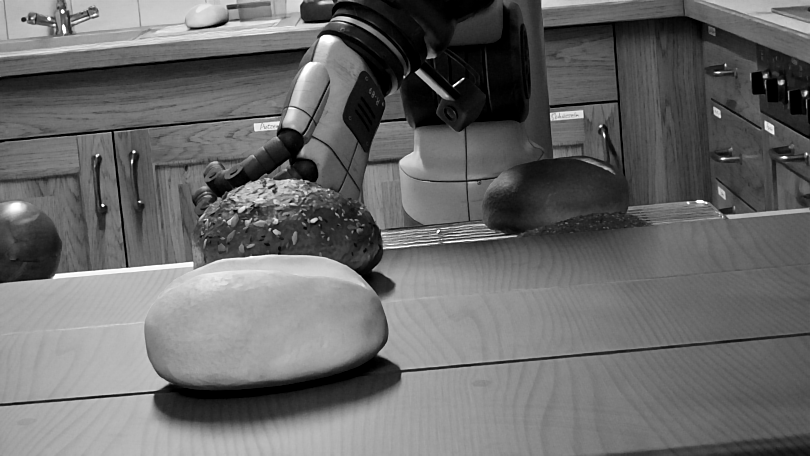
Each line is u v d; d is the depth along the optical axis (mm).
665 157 3795
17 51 3790
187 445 728
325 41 1164
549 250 1052
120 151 3771
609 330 855
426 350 848
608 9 3710
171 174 3787
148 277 1075
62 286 1071
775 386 738
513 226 1428
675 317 868
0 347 927
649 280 952
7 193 3786
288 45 3711
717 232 1061
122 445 736
